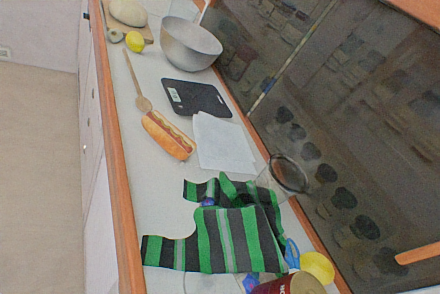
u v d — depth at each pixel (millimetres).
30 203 1187
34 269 1032
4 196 1160
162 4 1236
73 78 1888
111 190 465
